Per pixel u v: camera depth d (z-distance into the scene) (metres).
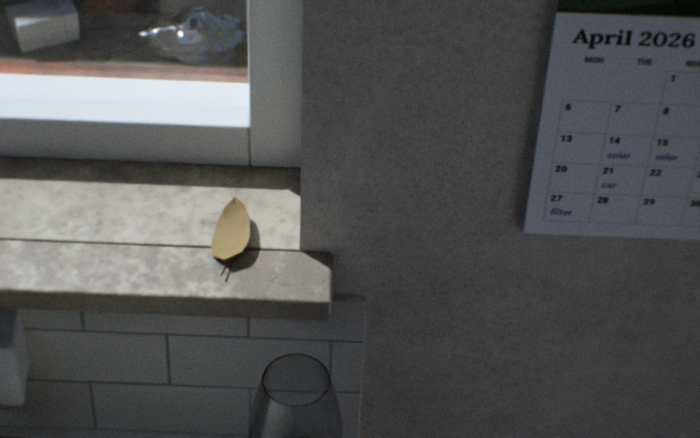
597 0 1.304
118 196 1.558
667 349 1.604
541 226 1.482
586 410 1.673
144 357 1.620
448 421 1.692
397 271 1.537
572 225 1.480
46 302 1.488
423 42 1.345
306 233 1.504
